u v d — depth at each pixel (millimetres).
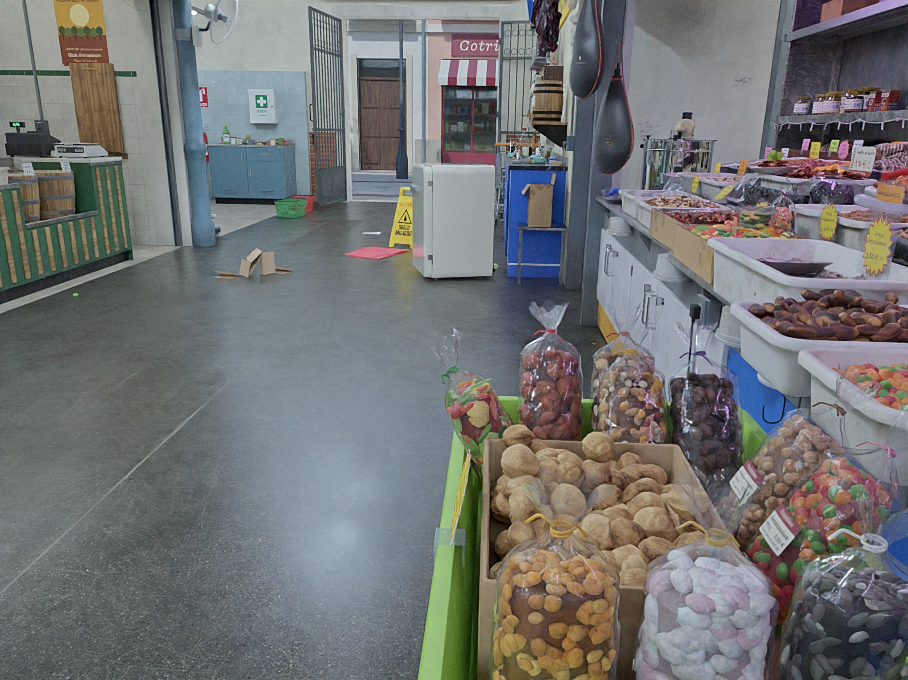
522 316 4542
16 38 6531
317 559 1950
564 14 5975
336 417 2910
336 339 3986
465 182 5362
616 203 3694
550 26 2896
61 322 4242
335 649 1614
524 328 4267
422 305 4787
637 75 4971
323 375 3402
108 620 1697
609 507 630
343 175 11094
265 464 2495
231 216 9356
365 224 8798
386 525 2123
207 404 3025
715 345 1973
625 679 544
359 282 5473
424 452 2607
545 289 5329
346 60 10931
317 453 2586
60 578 1852
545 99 5624
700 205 2600
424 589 1830
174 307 4633
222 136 11087
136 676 1526
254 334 4057
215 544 2013
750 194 2482
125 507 2200
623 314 3377
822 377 837
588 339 4060
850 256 1498
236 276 5620
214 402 3049
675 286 2433
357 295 5045
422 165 5435
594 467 679
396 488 2342
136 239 7035
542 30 2881
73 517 2140
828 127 3899
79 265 5421
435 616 540
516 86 10607
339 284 5392
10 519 2124
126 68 6552
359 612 1739
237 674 1536
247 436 2719
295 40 10693
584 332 4201
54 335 3979
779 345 971
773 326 1045
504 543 616
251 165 10612
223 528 2094
